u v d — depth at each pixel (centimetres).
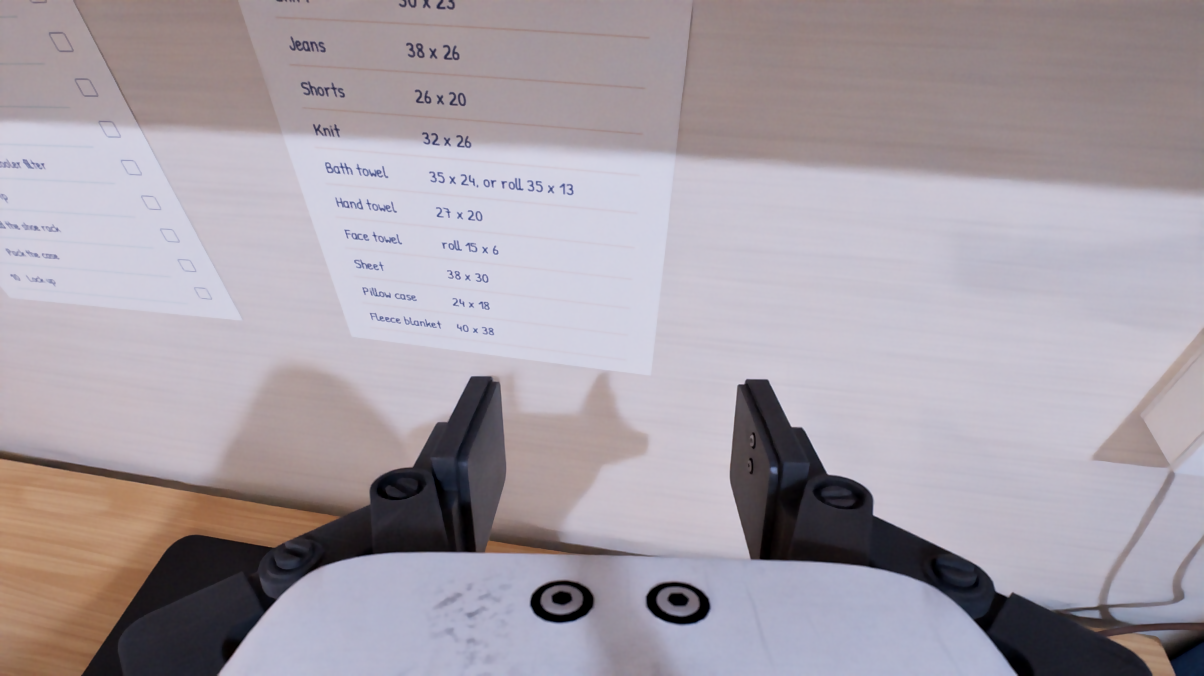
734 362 38.9
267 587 10.3
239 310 43.9
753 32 25.9
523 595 8.2
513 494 54.2
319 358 46.0
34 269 44.7
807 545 10.2
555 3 26.4
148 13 29.8
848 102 27.1
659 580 8.5
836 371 38.0
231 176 35.8
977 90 25.8
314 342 44.8
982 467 41.6
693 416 43.1
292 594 8.4
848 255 32.3
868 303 34.2
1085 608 51.2
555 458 49.4
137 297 44.8
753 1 25.1
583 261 35.6
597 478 50.3
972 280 32.0
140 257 41.8
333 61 29.9
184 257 41.1
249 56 30.5
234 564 53.5
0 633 49.6
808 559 9.9
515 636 7.4
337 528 11.5
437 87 29.9
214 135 34.1
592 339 39.6
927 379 37.1
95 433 60.5
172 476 63.9
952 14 24.1
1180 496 40.2
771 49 26.2
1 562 54.2
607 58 27.6
